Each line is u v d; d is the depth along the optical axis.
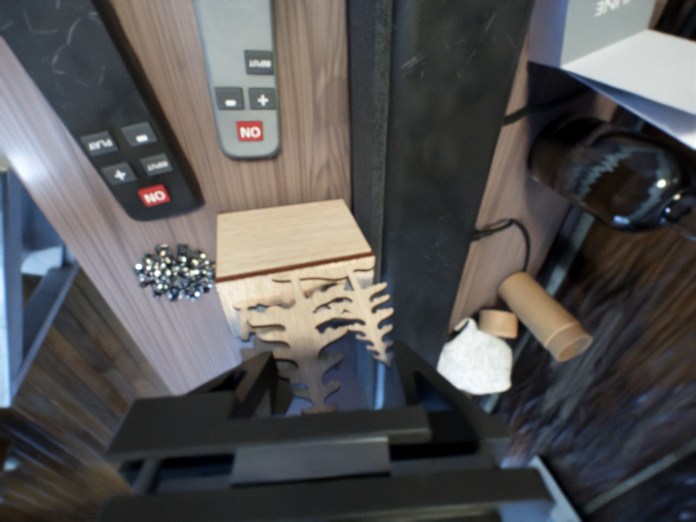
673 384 0.338
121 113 0.172
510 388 0.606
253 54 0.171
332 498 0.075
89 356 1.068
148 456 0.088
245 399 0.107
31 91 0.171
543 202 0.341
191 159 0.214
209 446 0.086
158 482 0.096
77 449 1.343
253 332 0.178
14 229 0.359
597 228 0.384
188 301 0.283
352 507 0.073
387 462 0.083
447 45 0.158
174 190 0.204
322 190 0.256
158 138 0.184
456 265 0.262
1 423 1.132
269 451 0.087
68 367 1.070
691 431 0.334
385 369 0.332
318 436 0.087
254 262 0.196
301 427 0.089
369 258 0.204
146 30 0.169
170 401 0.098
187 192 0.207
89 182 0.204
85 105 0.165
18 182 0.338
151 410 0.096
